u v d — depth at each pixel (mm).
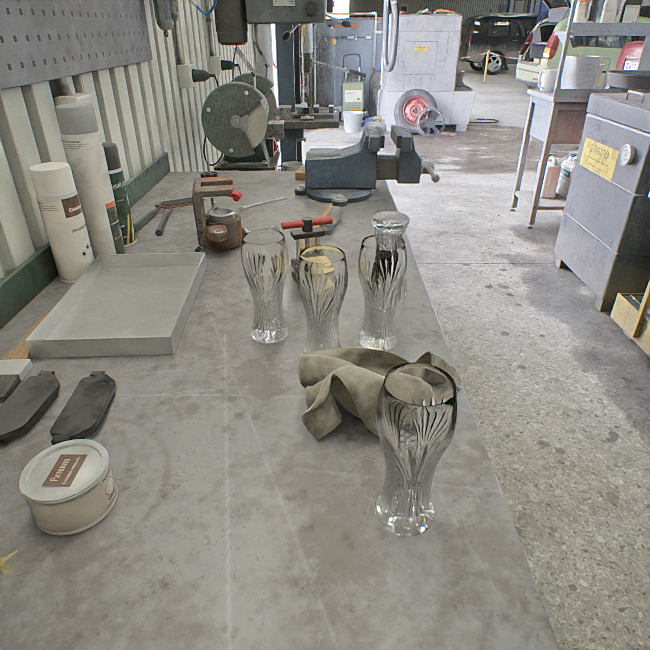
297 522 469
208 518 473
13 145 840
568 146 6200
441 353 708
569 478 1662
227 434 570
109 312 808
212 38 2199
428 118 6662
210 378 661
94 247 964
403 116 6685
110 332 756
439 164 5406
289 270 950
